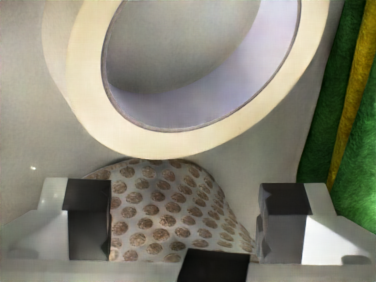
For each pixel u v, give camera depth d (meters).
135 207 0.341
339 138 0.384
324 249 0.177
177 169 0.364
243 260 0.146
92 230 0.181
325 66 0.377
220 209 0.357
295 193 0.189
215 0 0.331
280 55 0.333
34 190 0.348
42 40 0.304
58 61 0.292
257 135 0.390
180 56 0.340
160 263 0.147
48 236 0.174
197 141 0.338
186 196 0.352
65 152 0.343
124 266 0.145
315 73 0.383
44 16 0.297
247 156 0.396
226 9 0.336
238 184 0.405
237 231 0.351
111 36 0.319
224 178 0.398
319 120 0.390
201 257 0.147
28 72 0.311
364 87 0.363
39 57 0.310
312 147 0.400
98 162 0.355
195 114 0.338
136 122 0.317
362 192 0.384
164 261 0.317
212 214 0.348
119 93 0.330
